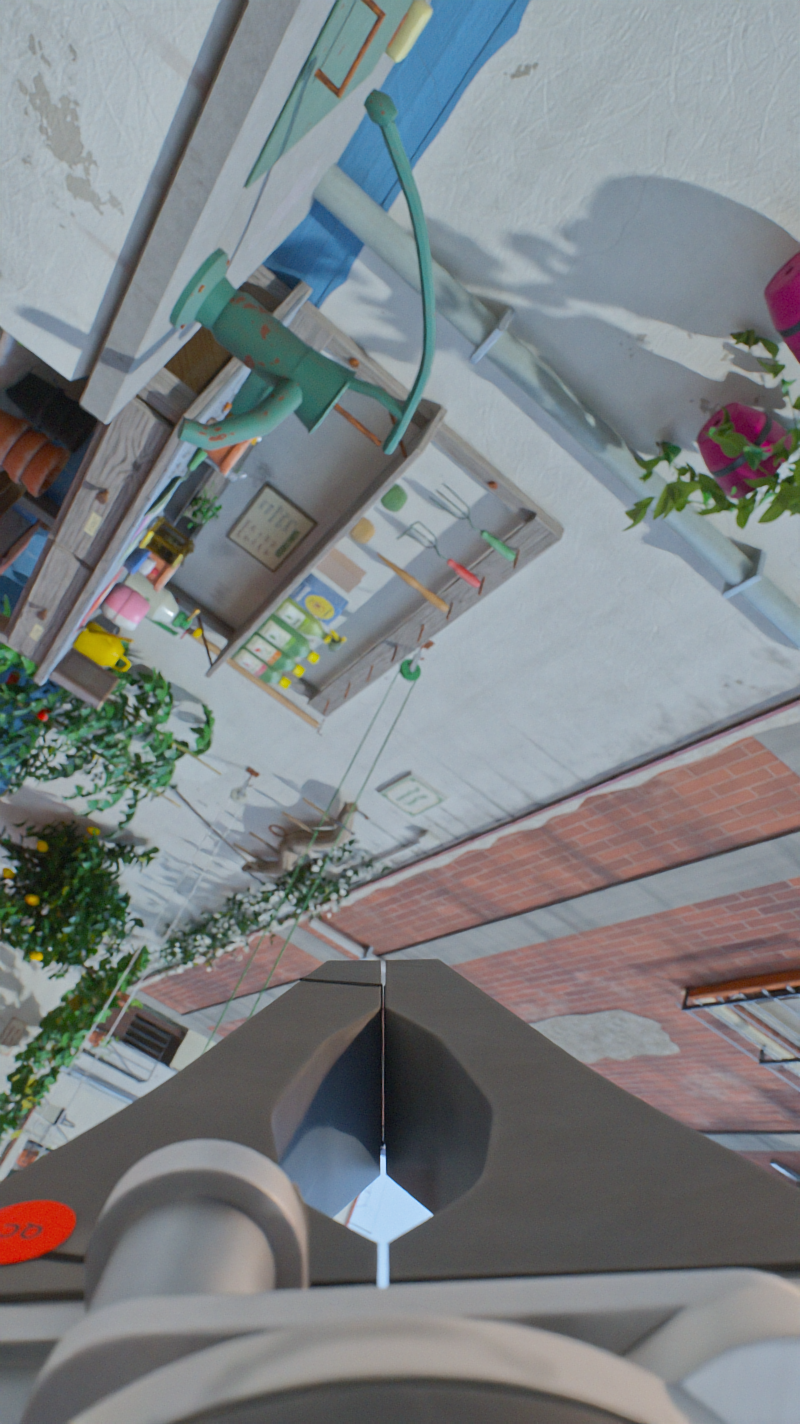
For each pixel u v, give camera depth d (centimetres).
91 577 254.4
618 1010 515.3
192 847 530.2
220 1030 847.1
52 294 152.7
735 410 206.4
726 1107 572.9
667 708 306.2
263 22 109.5
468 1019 12.8
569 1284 5.7
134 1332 5.3
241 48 112.5
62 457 259.2
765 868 363.4
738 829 352.0
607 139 184.7
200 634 334.7
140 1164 7.2
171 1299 5.6
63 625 278.7
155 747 410.8
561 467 247.8
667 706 305.4
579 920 448.2
